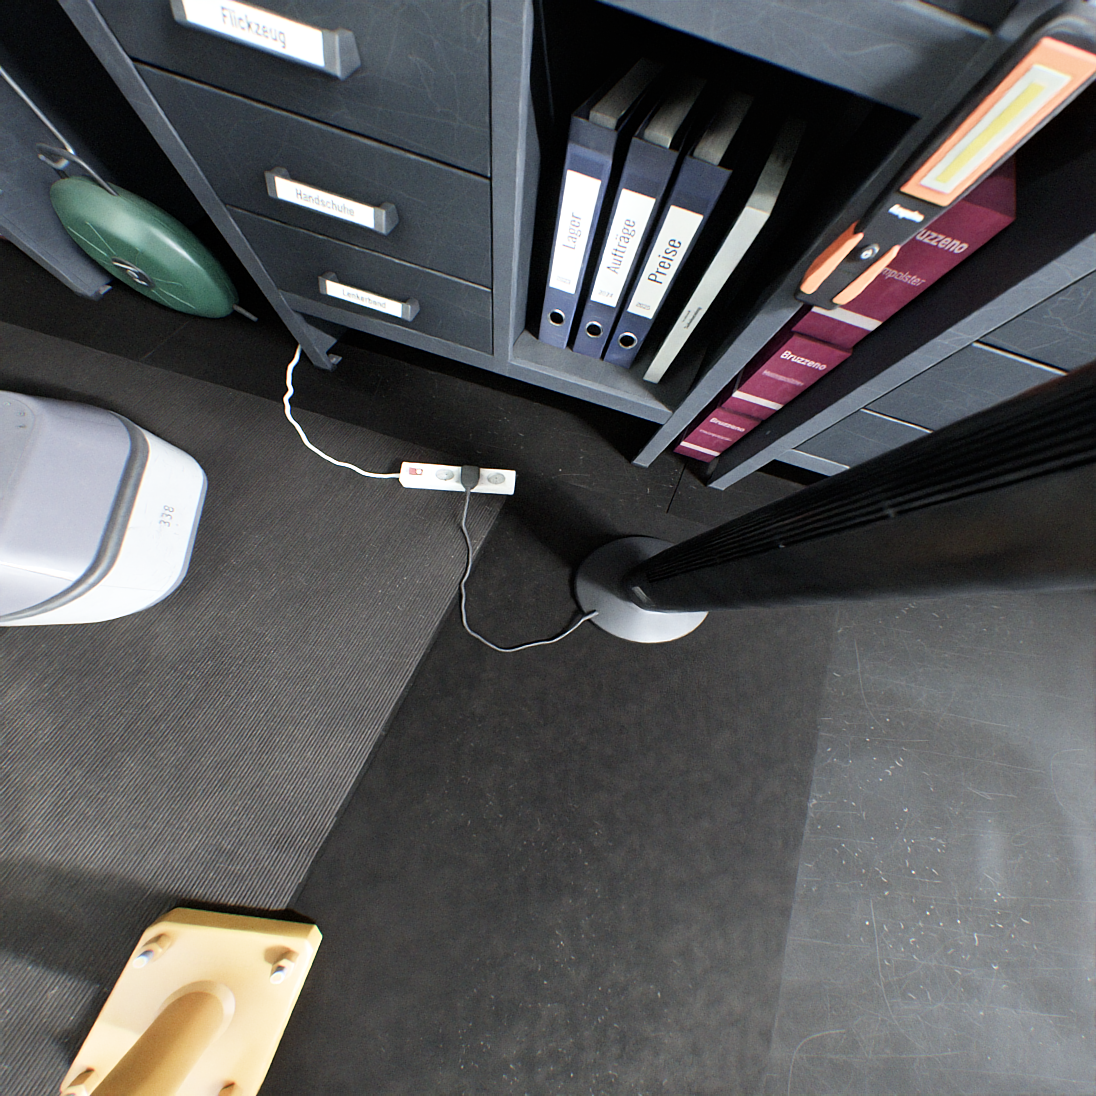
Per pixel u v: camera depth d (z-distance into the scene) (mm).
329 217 492
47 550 457
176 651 633
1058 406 154
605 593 745
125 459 537
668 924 604
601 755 672
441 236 475
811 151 627
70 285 803
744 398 703
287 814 583
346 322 680
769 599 364
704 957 596
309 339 759
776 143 461
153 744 588
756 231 427
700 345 746
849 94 560
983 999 634
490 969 556
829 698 770
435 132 373
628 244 489
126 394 770
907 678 809
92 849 539
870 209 326
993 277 394
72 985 493
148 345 817
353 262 550
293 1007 515
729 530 376
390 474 777
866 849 686
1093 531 156
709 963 595
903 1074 586
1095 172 343
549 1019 547
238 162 454
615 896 606
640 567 608
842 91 559
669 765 682
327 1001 521
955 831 718
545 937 577
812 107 581
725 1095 547
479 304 562
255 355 846
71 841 538
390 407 851
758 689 751
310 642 666
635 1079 539
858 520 236
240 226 543
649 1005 568
